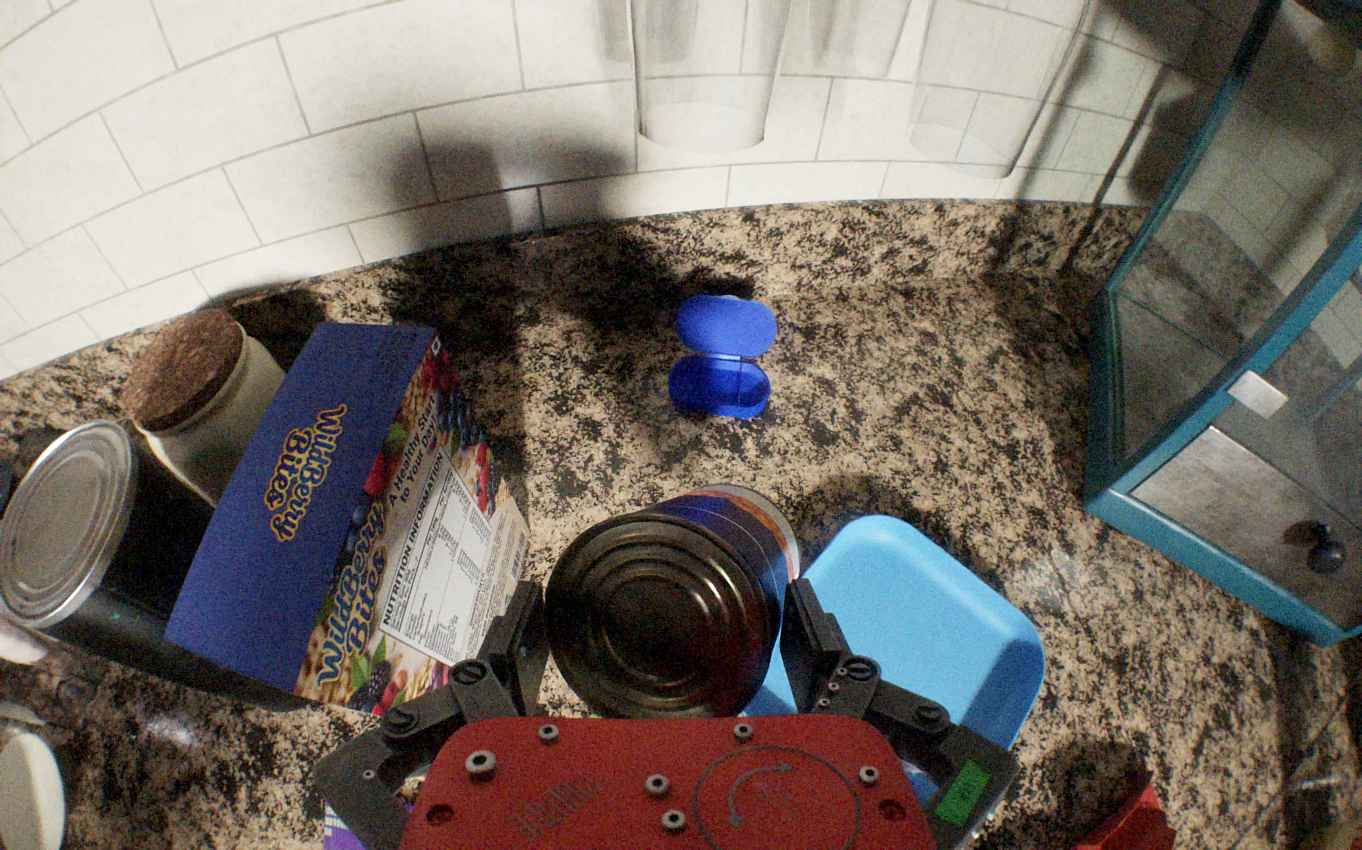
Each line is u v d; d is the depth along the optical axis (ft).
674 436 1.341
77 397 1.152
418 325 1.408
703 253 1.460
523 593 0.520
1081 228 1.693
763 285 1.613
